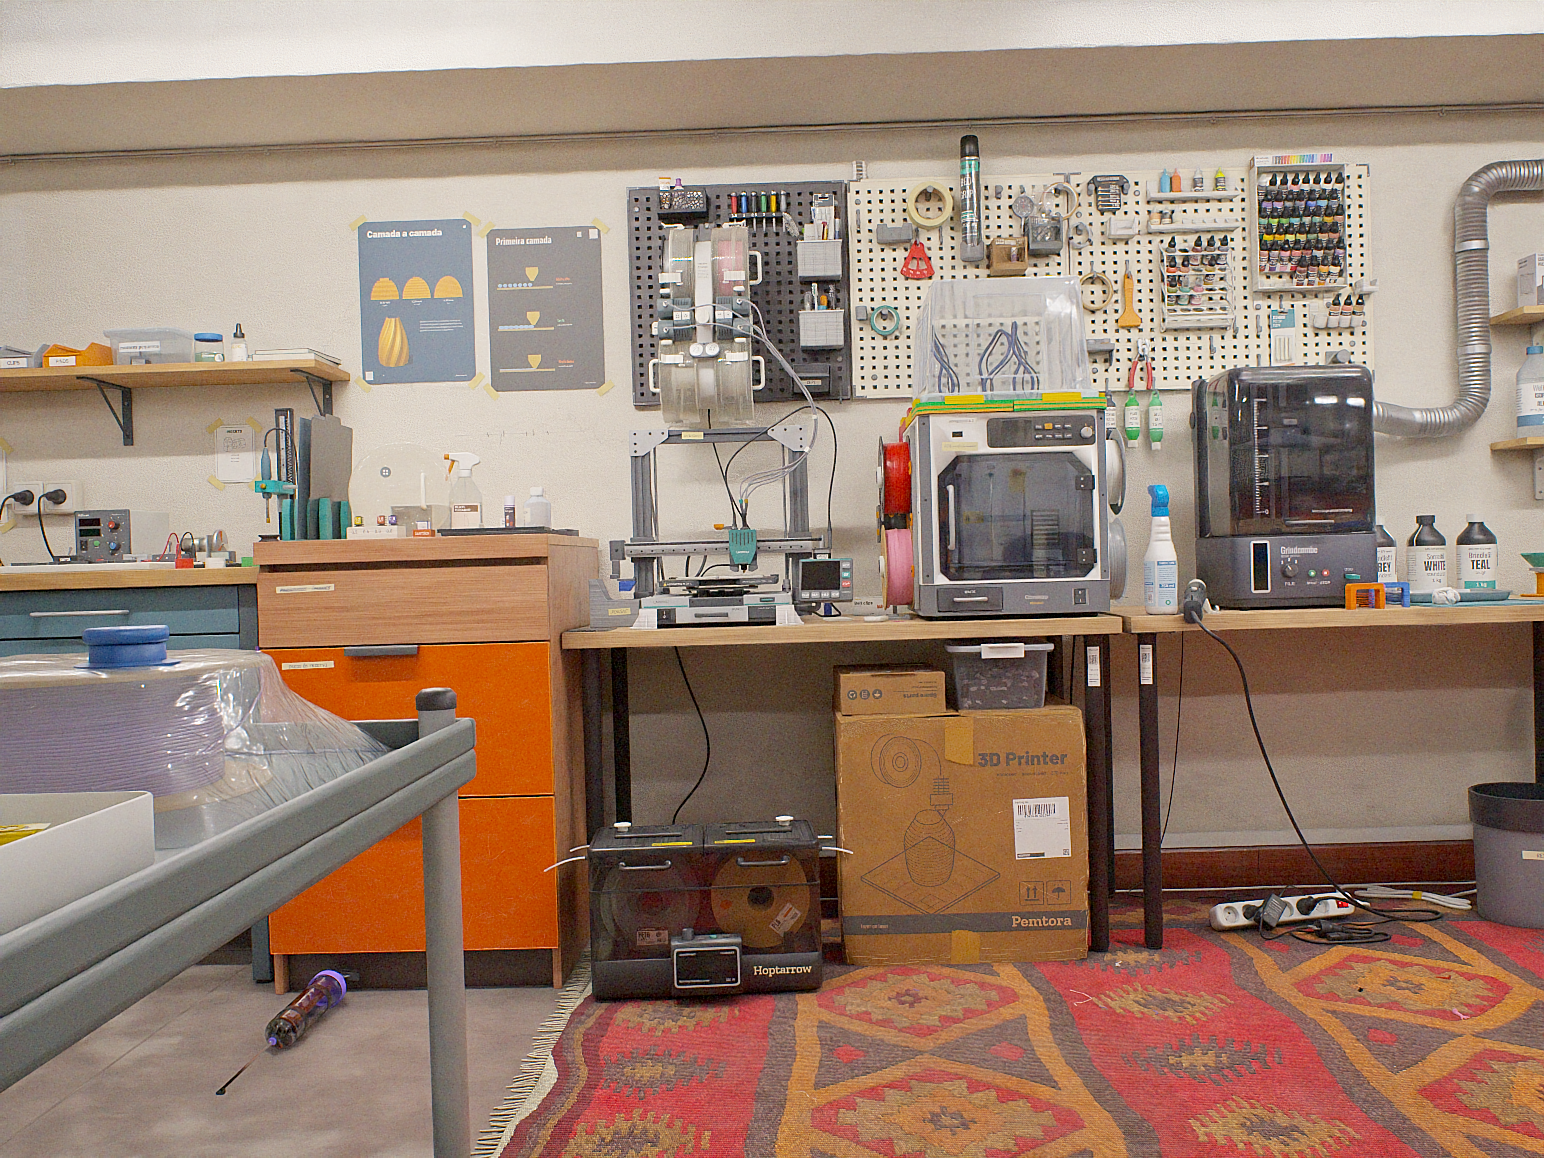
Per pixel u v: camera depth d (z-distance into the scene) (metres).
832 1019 2.564
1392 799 3.484
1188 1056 2.320
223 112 3.240
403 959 2.851
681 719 3.511
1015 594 2.921
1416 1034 2.390
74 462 3.526
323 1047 2.504
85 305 3.519
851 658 3.501
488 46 3.006
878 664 3.176
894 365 3.465
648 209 3.491
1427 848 3.470
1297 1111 2.083
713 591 3.321
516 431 3.506
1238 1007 2.563
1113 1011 2.562
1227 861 3.479
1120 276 3.452
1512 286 3.458
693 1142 2.036
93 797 0.516
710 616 2.938
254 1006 2.753
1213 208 3.445
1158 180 3.443
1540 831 2.991
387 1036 2.555
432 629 2.788
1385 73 3.204
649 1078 2.291
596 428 3.502
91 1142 2.104
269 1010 2.725
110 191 3.513
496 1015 2.659
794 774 3.509
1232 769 3.490
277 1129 2.137
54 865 0.443
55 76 3.025
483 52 3.006
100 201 3.514
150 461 3.523
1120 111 3.440
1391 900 3.294
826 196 3.448
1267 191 3.385
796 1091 2.219
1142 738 2.948
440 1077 0.828
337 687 2.793
